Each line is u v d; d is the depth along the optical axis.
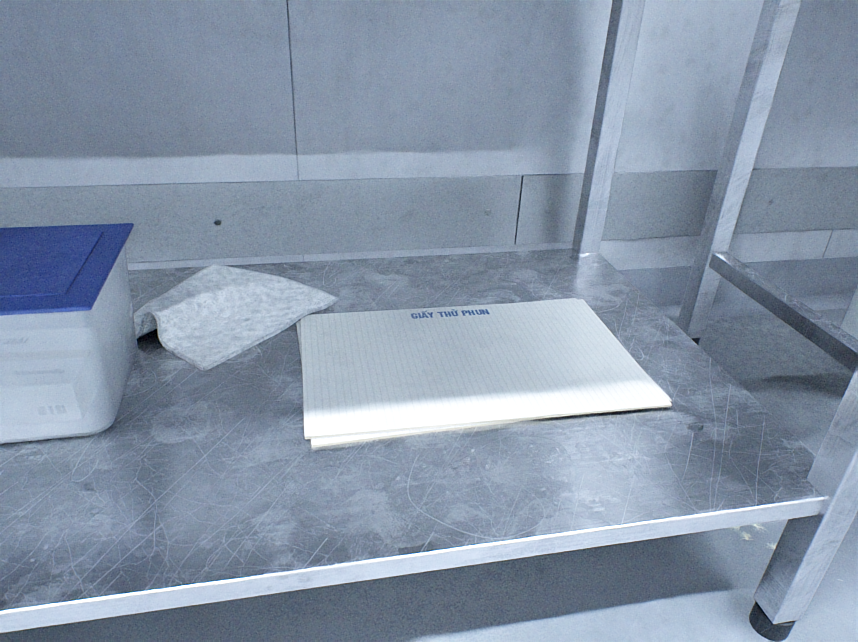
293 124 1.071
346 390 0.760
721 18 1.125
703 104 1.199
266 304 0.941
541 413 0.735
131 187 1.063
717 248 1.187
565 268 1.101
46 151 1.017
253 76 1.022
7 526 0.574
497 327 0.904
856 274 1.482
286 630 0.735
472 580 0.803
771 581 0.726
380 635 0.733
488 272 1.075
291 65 1.026
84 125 1.009
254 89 1.032
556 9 1.063
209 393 0.756
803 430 1.090
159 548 0.559
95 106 0.999
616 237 1.299
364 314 0.922
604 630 0.749
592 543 0.603
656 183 1.255
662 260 1.358
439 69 1.074
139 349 0.832
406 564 0.566
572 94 1.140
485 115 1.128
